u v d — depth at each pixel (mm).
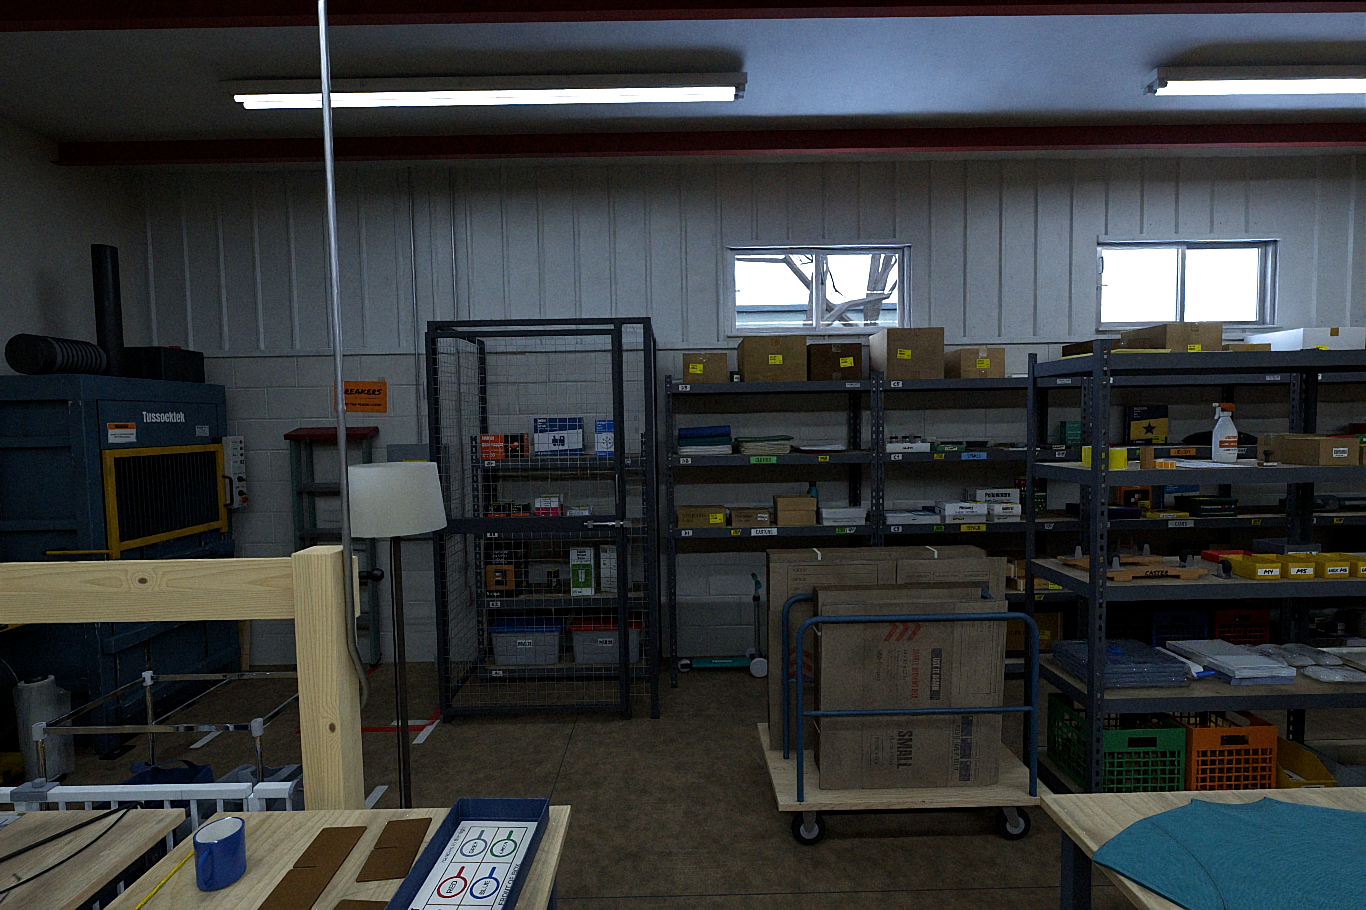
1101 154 3964
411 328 4056
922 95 3196
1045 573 2595
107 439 3076
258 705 3556
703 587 4153
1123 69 2982
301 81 2893
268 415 4076
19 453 3029
